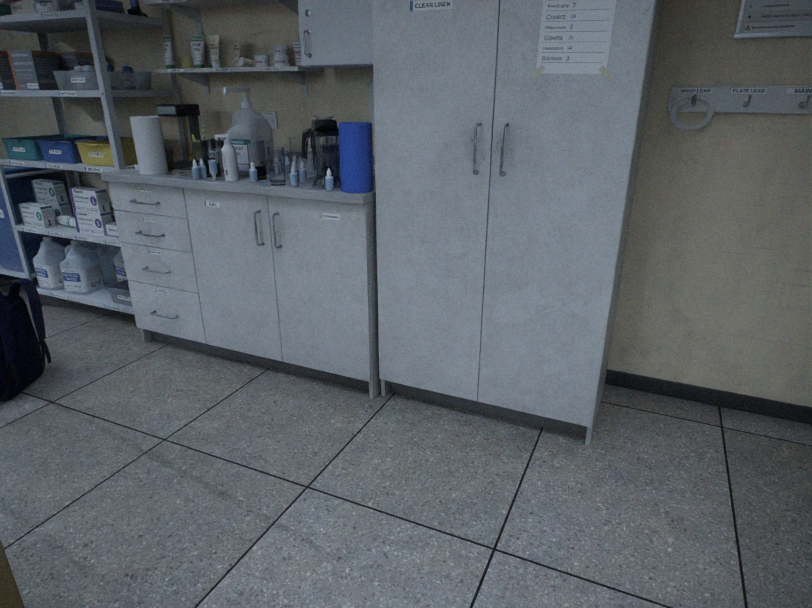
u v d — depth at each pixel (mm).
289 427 2210
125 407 2347
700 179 2113
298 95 2707
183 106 2682
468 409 2333
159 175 2502
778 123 1954
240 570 1552
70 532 1684
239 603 1452
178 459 2017
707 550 1623
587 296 1887
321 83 2634
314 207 2180
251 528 1701
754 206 2070
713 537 1670
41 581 1516
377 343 2368
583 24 1619
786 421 2258
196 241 2509
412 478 1921
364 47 2220
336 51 2275
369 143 2042
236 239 2405
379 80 1935
